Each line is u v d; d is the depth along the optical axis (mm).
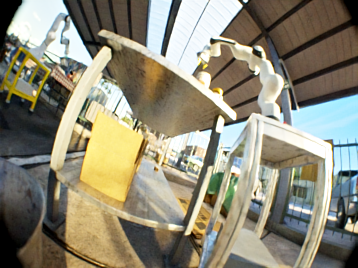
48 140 400
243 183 208
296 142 173
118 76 457
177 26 3388
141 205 346
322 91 1194
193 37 3552
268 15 1286
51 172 139
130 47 255
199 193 362
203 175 378
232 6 1746
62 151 180
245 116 5459
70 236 132
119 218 421
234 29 2368
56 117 921
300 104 2253
